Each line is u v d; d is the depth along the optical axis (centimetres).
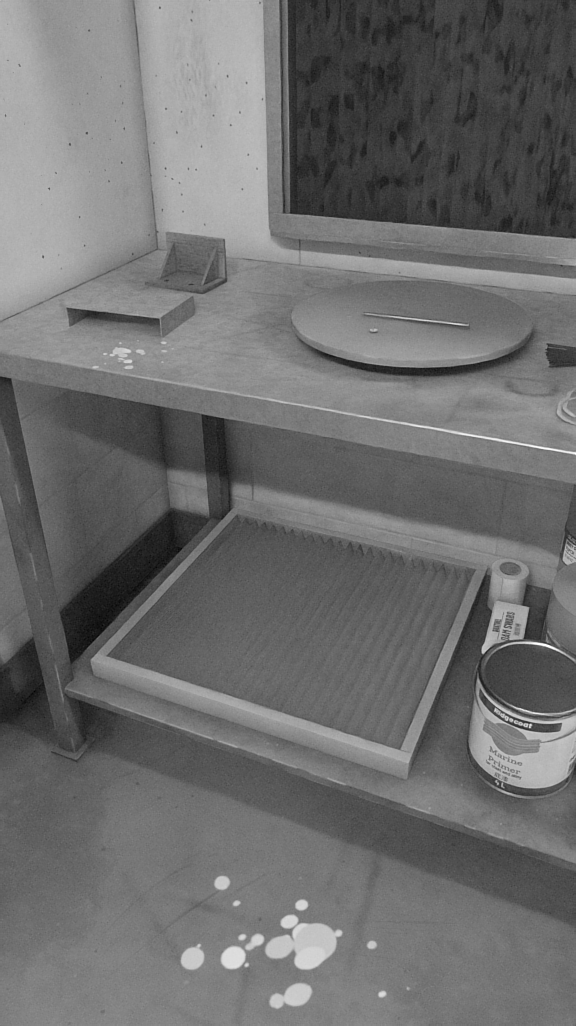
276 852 147.6
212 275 141.5
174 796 158.2
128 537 208.3
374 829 151.4
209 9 136.2
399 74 127.8
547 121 121.2
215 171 149.9
